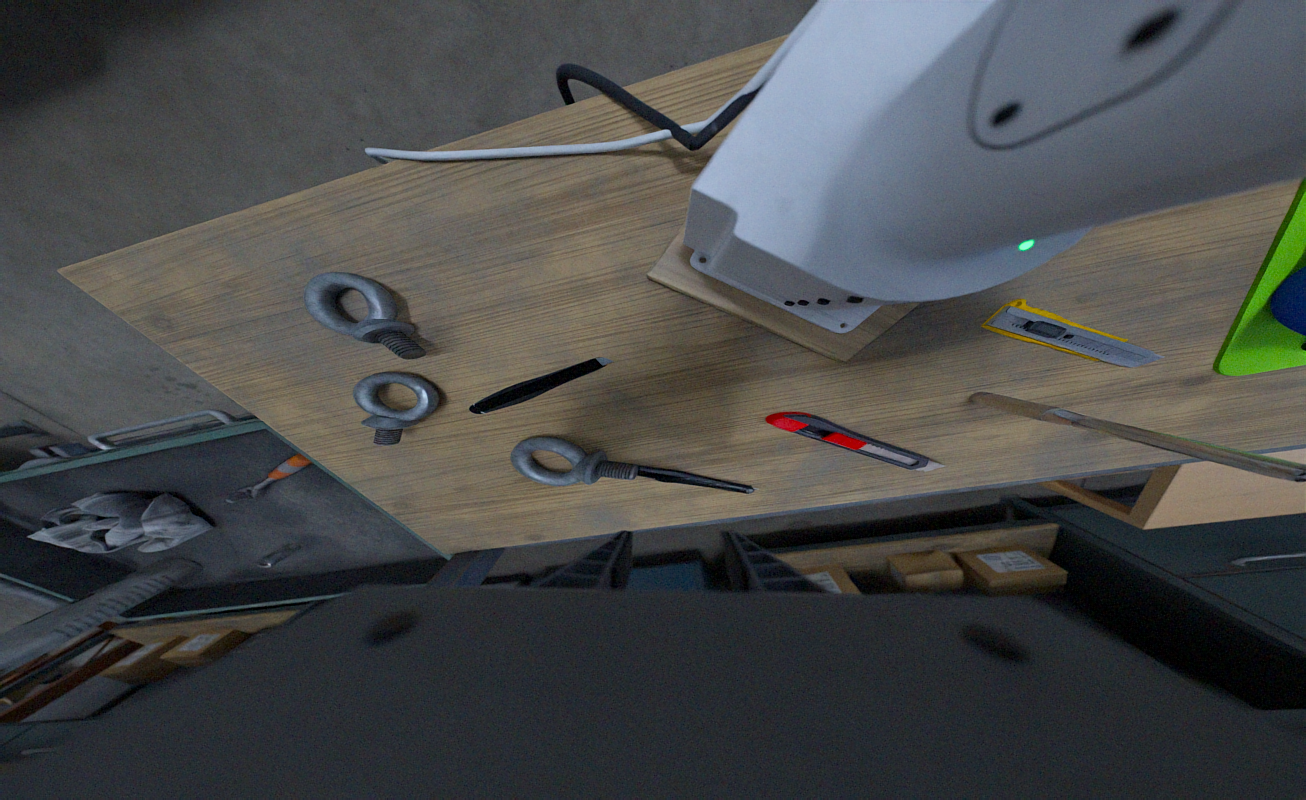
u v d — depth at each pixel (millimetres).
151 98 751
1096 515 1249
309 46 701
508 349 214
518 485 286
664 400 234
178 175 833
